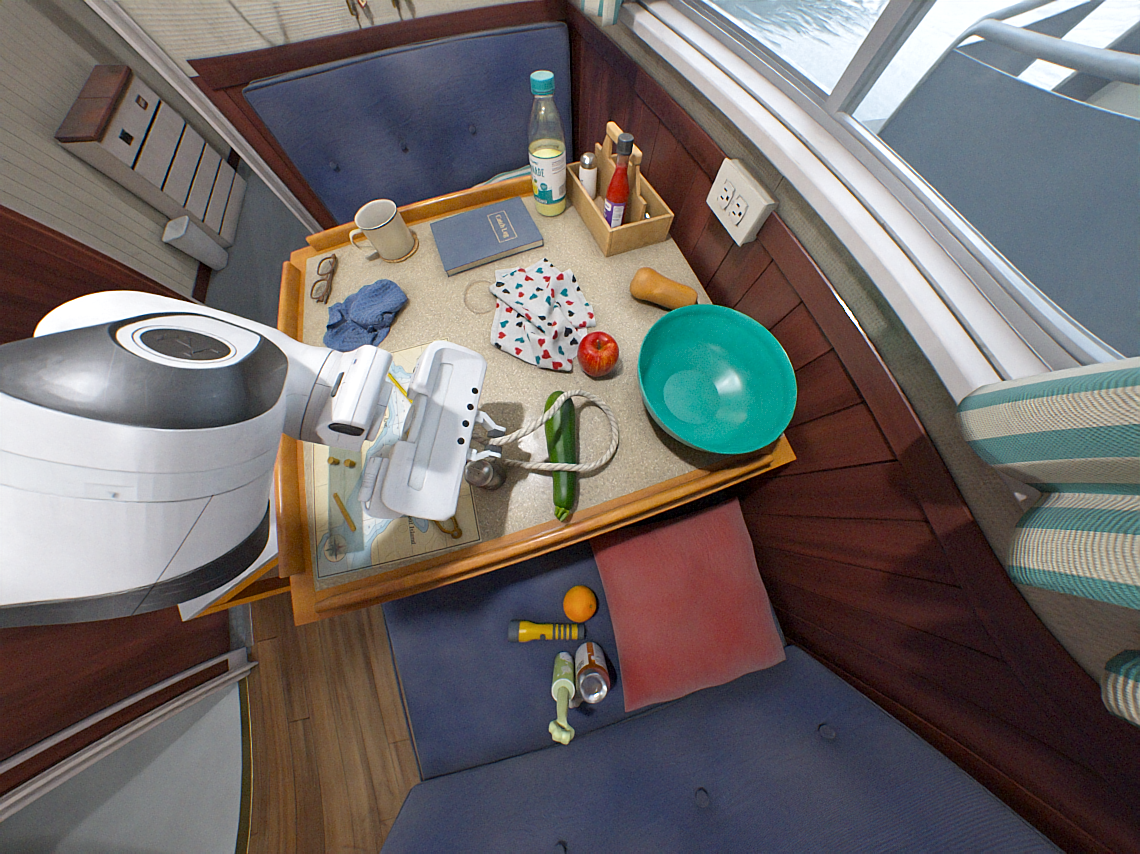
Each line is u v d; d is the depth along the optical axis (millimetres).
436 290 535
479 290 534
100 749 586
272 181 767
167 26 505
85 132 1044
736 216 391
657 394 455
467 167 872
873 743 323
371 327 495
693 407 458
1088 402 127
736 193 378
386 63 602
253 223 1646
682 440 352
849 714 370
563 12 651
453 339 502
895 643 345
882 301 273
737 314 405
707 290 557
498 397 469
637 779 394
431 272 549
